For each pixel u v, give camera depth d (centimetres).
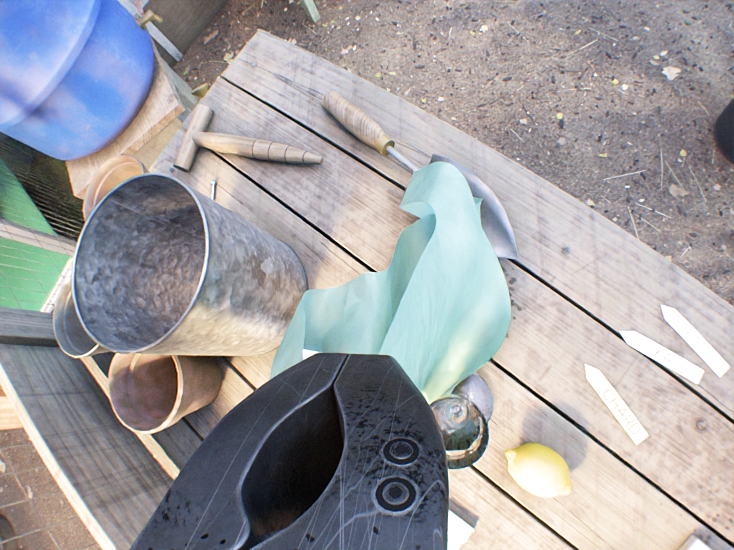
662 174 117.7
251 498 8.8
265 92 56.3
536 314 41.8
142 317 40.9
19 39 78.6
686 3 123.4
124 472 44.4
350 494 8.0
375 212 48.5
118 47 103.7
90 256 35.7
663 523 34.8
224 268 32.0
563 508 37.7
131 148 123.4
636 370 38.2
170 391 49.4
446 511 7.5
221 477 8.6
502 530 38.9
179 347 32.7
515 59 137.2
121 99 111.1
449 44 145.1
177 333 30.2
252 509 8.8
